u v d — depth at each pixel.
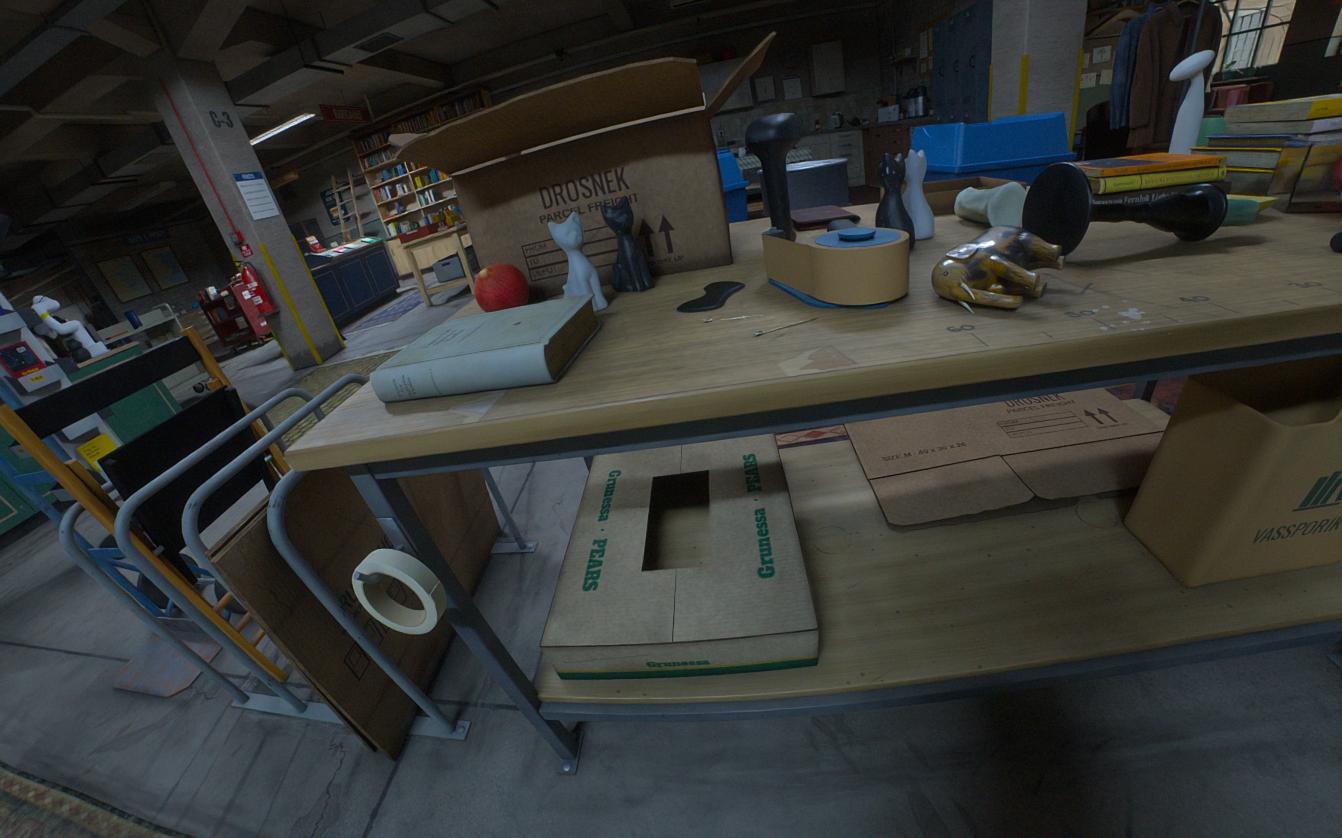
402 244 4.670
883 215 0.507
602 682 0.682
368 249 6.120
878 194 5.685
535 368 0.366
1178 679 0.616
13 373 1.416
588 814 0.683
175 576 0.832
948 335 0.312
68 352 2.855
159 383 3.046
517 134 0.495
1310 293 0.251
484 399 0.384
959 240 0.521
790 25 6.102
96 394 0.755
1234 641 0.489
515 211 0.592
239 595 0.526
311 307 3.966
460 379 0.387
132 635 1.249
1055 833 0.512
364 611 0.762
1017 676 0.549
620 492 0.938
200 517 0.937
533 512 1.450
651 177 0.547
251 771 0.813
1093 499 0.739
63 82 2.825
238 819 0.728
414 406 0.408
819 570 0.781
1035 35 2.285
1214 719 0.555
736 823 0.632
